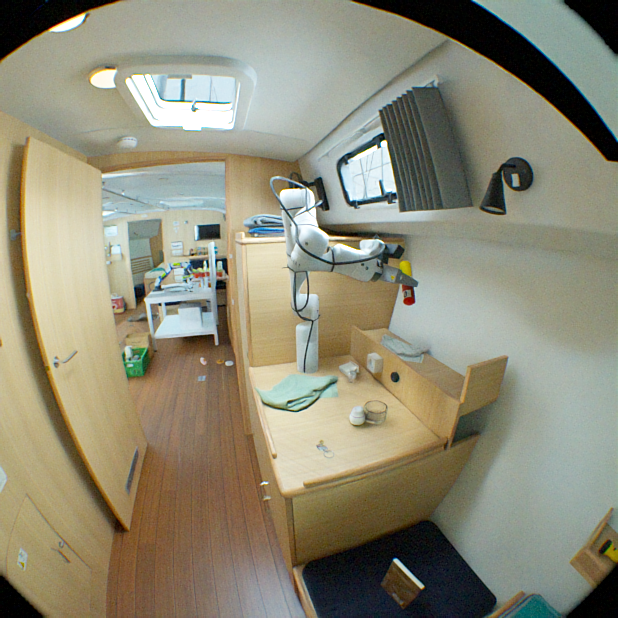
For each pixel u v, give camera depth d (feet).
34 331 2.688
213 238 18.632
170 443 6.035
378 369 3.568
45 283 2.641
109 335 4.694
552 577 1.033
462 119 1.593
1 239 1.970
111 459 3.775
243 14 1.225
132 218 16.911
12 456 1.716
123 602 2.071
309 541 2.262
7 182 1.902
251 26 1.373
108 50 1.313
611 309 1.401
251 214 5.341
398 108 1.808
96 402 3.741
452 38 0.412
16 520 1.287
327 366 4.124
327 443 2.538
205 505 4.414
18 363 2.256
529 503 1.750
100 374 4.078
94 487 3.357
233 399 8.096
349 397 3.311
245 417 6.393
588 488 1.225
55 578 1.292
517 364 2.316
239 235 4.012
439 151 1.657
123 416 4.765
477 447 2.578
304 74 2.067
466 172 1.807
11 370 2.095
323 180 4.597
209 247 10.905
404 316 4.277
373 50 1.559
